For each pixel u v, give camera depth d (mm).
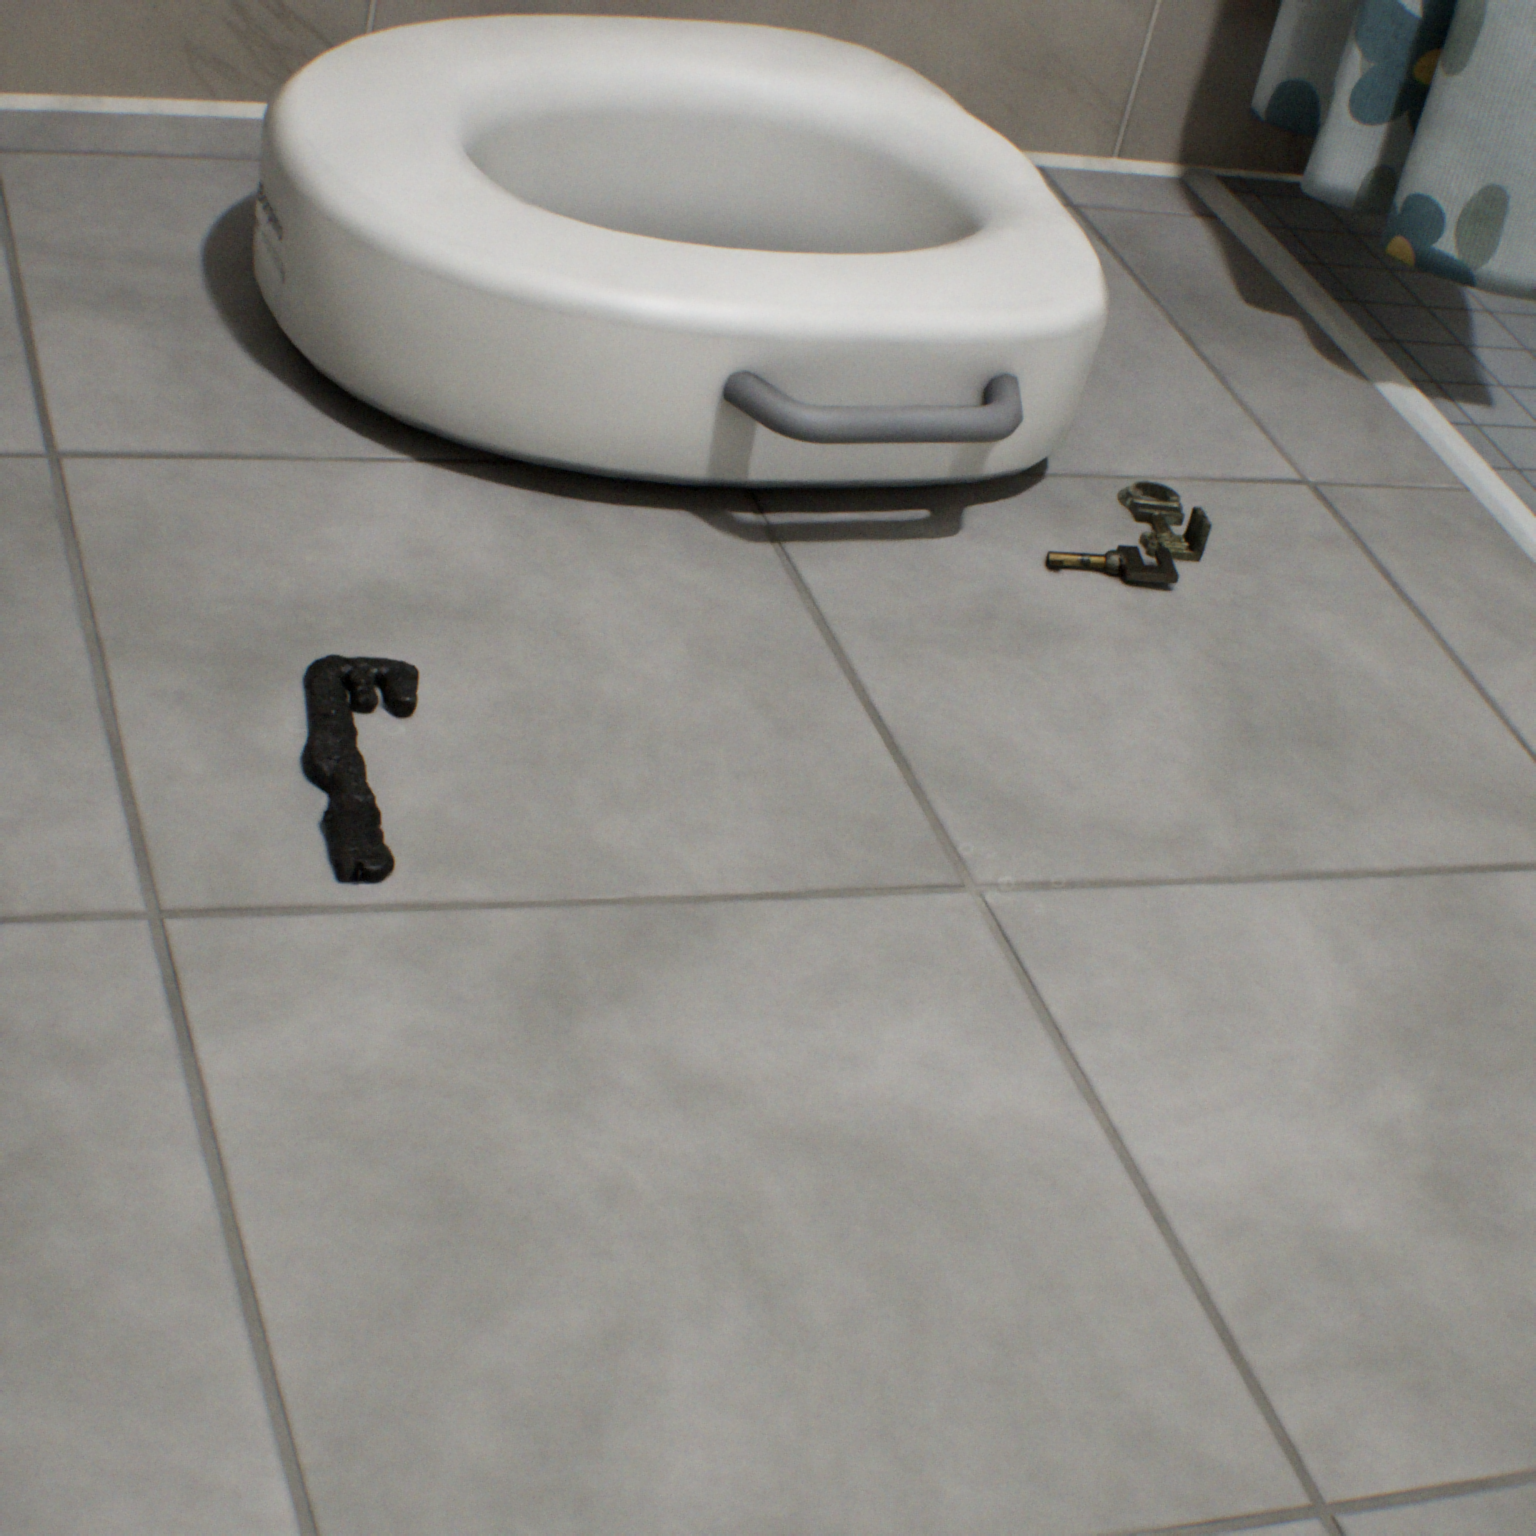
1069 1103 1103
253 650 1234
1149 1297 1024
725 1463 919
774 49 1616
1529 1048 1193
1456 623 1481
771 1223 1015
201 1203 964
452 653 1264
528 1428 914
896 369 1382
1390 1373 1016
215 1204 965
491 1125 1026
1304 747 1349
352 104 1436
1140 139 1886
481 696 1242
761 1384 951
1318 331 1748
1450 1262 1072
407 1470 889
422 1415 909
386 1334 934
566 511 1382
